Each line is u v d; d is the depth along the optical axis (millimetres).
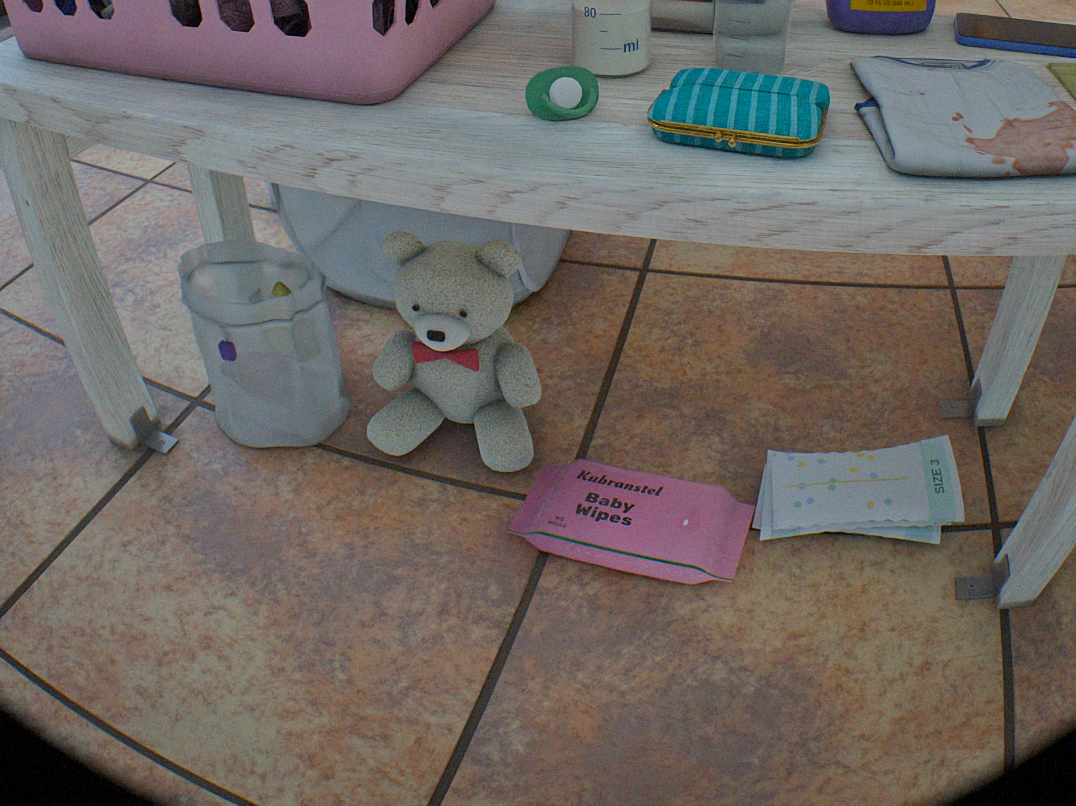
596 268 1119
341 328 979
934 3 642
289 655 490
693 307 1018
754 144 452
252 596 551
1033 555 455
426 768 388
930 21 650
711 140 462
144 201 1269
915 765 339
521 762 399
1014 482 632
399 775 378
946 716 380
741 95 485
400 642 521
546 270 1078
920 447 653
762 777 364
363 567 606
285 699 441
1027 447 676
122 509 626
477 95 556
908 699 411
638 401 847
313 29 519
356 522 663
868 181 419
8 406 734
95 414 759
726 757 391
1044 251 378
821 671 464
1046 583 457
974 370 823
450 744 415
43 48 608
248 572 580
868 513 593
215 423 782
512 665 502
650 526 611
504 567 616
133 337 914
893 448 659
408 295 742
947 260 1063
